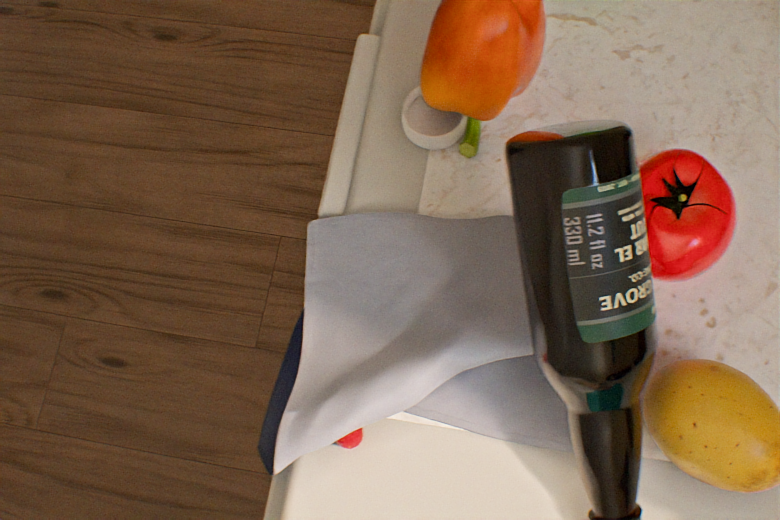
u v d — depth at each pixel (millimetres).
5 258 1753
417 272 686
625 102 743
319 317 696
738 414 603
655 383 633
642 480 648
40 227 1771
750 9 768
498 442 661
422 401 670
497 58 676
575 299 563
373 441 665
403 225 707
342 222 717
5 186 1803
